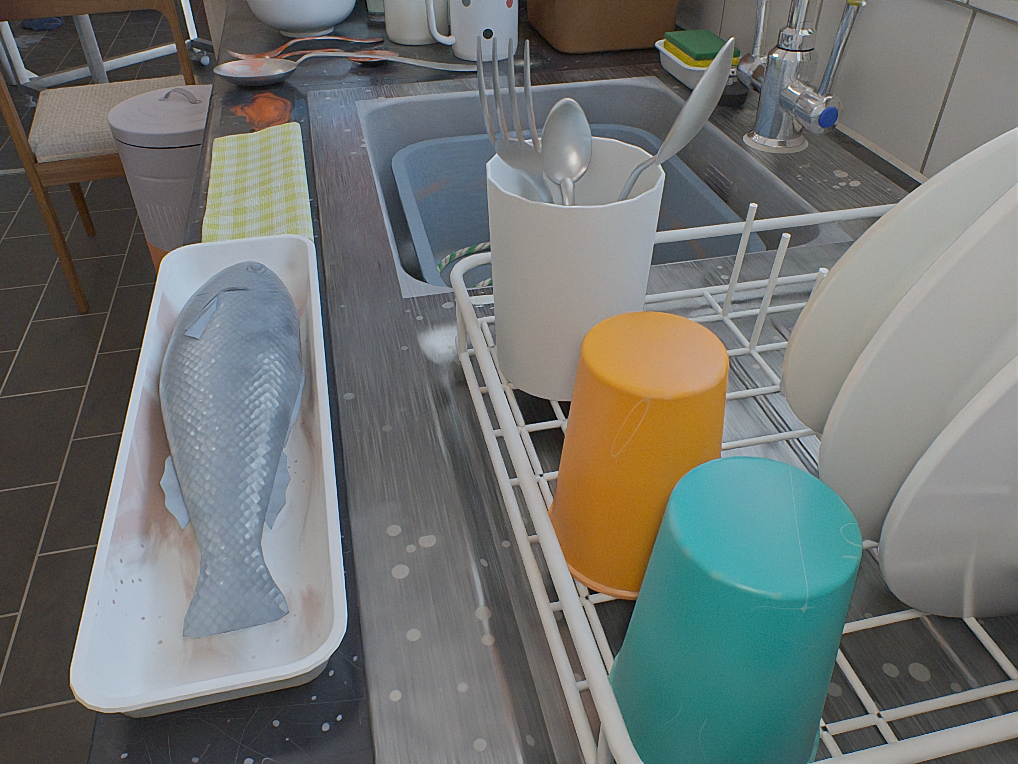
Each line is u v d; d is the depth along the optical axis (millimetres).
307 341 483
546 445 430
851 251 302
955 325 222
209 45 3854
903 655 328
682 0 1057
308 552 360
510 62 300
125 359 2018
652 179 397
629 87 884
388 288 539
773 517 227
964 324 222
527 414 450
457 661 316
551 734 303
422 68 930
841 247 578
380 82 891
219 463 364
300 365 436
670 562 228
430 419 432
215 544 335
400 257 904
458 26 932
